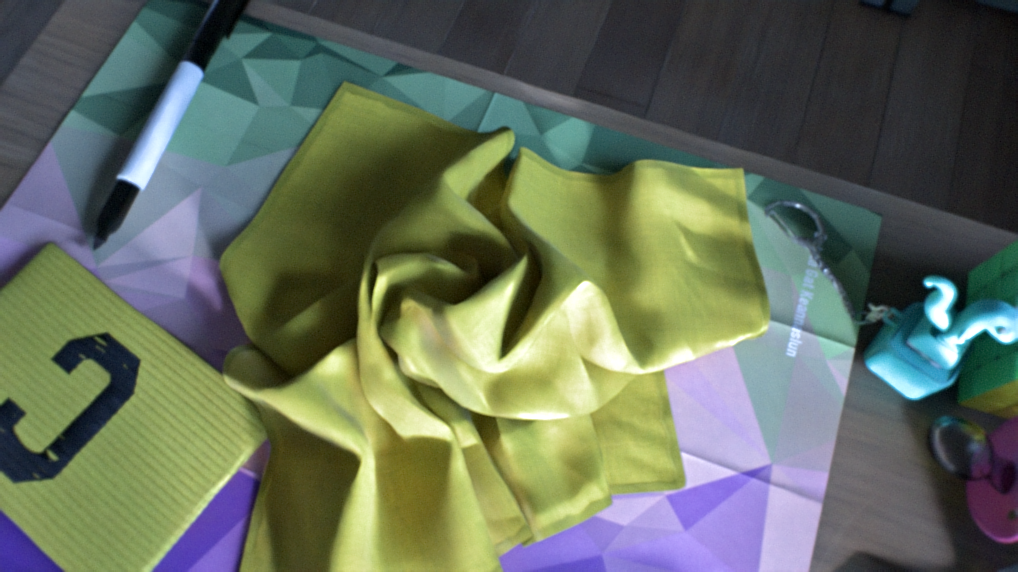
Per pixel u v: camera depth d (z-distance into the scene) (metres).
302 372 0.273
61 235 0.337
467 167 0.314
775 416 0.306
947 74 1.245
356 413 0.293
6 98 0.366
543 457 0.292
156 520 0.285
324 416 0.266
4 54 1.261
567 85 1.238
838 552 0.287
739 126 1.208
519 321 0.278
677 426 0.305
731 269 0.326
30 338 0.310
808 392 0.310
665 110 1.219
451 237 0.305
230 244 0.324
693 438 0.303
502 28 1.281
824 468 0.298
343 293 0.300
